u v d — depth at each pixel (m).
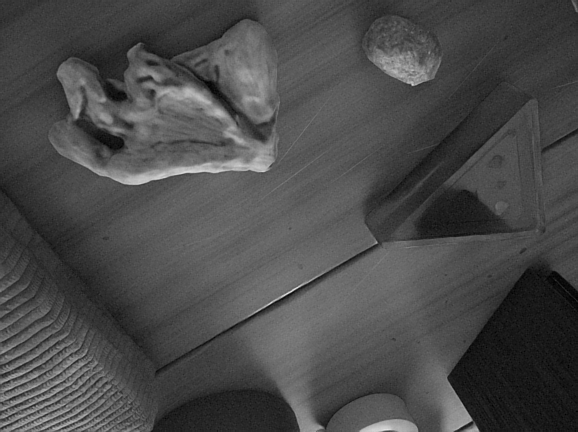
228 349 0.263
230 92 0.175
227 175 0.207
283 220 0.227
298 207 0.226
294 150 0.209
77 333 0.189
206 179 0.206
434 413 0.351
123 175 0.172
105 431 0.215
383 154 0.222
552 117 0.236
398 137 0.220
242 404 0.275
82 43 0.167
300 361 0.284
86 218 0.201
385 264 0.260
